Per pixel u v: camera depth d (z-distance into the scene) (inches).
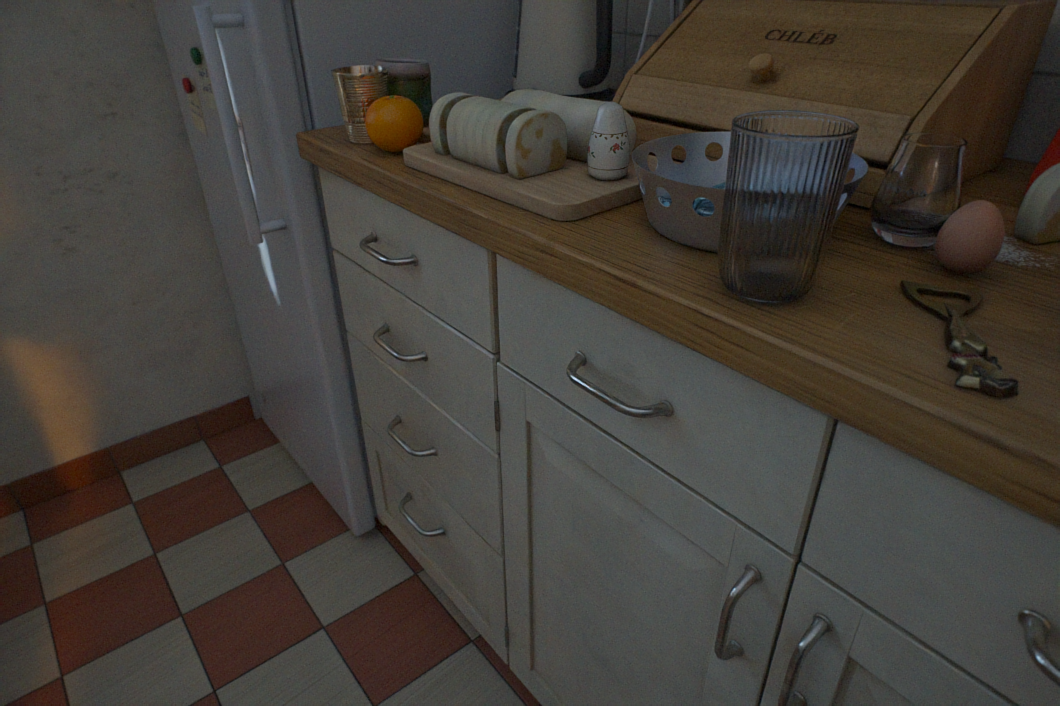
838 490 19.01
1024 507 14.29
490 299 30.38
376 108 33.42
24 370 58.51
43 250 55.96
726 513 23.07
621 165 27.37
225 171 50.61
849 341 17.67
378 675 47.67
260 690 46.88
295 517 61.13
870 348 17.35
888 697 20.31
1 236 53.86
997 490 14.61
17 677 48.12
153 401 66.52
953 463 15.16
